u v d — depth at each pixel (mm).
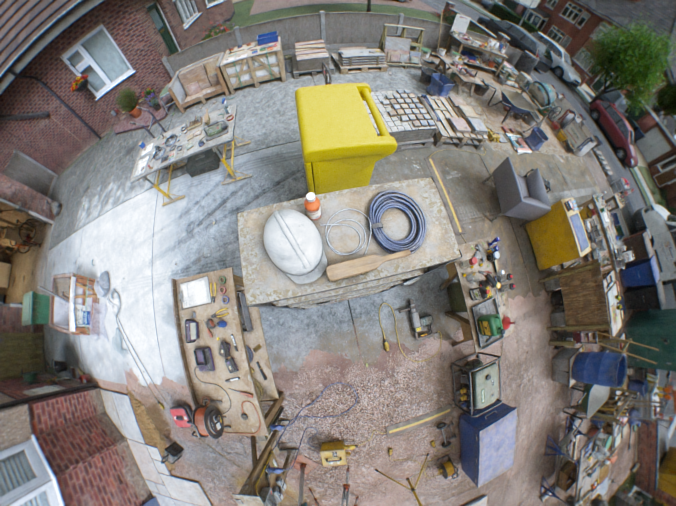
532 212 2166
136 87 2898
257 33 3018
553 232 2092
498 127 3277
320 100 1558
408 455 1902
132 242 2597
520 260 2563
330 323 2369
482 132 2717
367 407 2108
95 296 2245
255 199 2755
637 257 1886
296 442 1970
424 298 2440
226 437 1931
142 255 2544
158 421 1884
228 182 2799
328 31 3360
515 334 2287
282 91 3366
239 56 2724
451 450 1878
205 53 3022
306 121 1484
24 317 1145
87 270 2446
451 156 2990
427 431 1997
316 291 820
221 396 1382
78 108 2199
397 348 2291
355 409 2109
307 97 1568
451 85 2982
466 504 1456
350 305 2422
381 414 2083
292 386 2169
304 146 1435
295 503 1638
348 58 3232
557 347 2088
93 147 3384
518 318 2344
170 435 1838
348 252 860
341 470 1849
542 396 1966
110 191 2884
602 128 4220
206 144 2092
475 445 1505
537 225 2391
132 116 3438
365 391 2165
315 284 827
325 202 914
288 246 710
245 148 2989
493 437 1433
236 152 2973
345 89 1610
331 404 2118
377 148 1492
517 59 3606
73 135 2674
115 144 3278
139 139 3223
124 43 1729
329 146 1421
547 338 2235
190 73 2885
